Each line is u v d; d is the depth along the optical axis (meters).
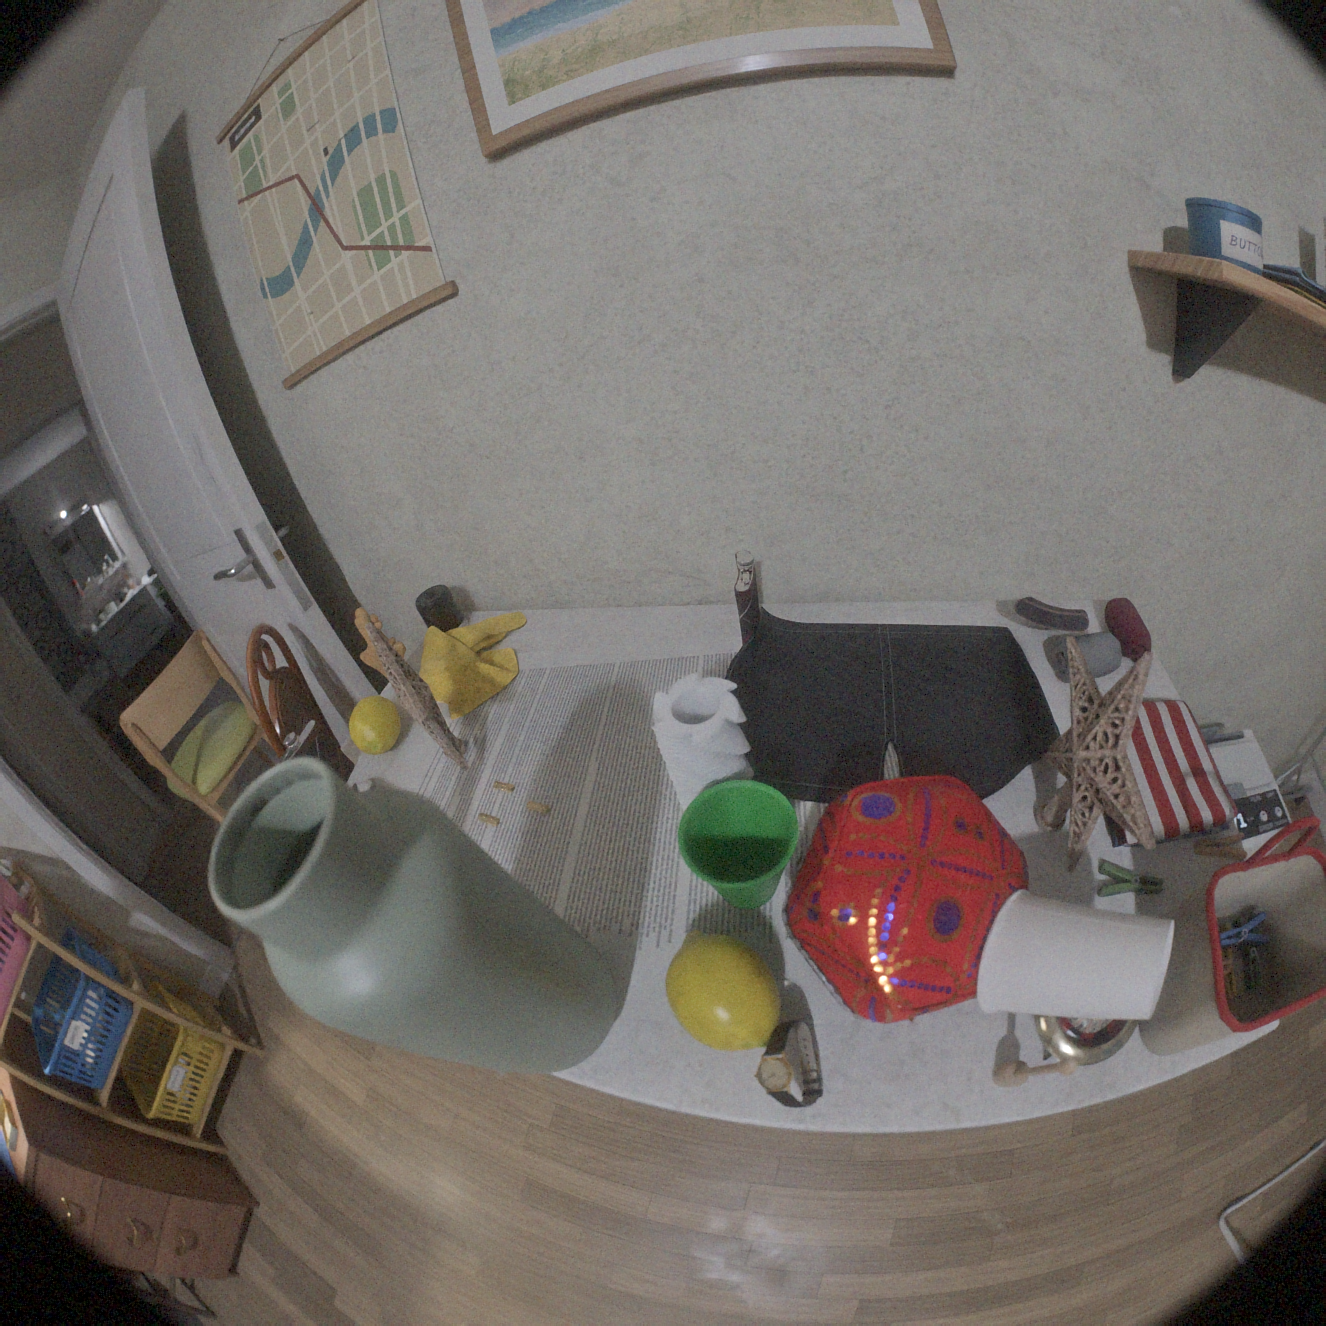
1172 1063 0.122
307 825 0.179
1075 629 0.420
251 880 0.141
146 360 0.441
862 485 0.551
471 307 0.504
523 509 0.692
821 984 0.294
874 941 0.230
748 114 0.307
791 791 0.437
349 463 0.705
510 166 0.377
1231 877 0.156
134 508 0.773
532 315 0.501
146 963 0.622
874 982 0.218
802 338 0.460
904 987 0.211
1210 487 0.374
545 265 0.457
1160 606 0.506
